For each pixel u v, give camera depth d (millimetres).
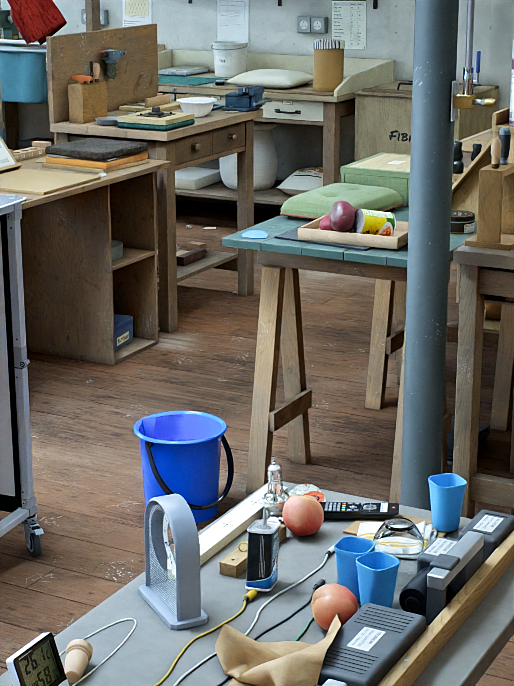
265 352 4302
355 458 4665
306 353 5784
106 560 3931
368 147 7536
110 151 5450
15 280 3759
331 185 4560
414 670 2206
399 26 7949
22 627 3563
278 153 8511
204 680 2219
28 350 5819
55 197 5038
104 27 8864
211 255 6576
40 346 5784
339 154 8323
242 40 8430
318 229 4199
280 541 2711
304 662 2134
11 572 3859
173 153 5897
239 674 2191
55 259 5635
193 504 4144
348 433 4892
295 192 7873
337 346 5878
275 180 8169
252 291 6690
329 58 7523
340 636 2230
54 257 5635
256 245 4107
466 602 2397
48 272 5668
